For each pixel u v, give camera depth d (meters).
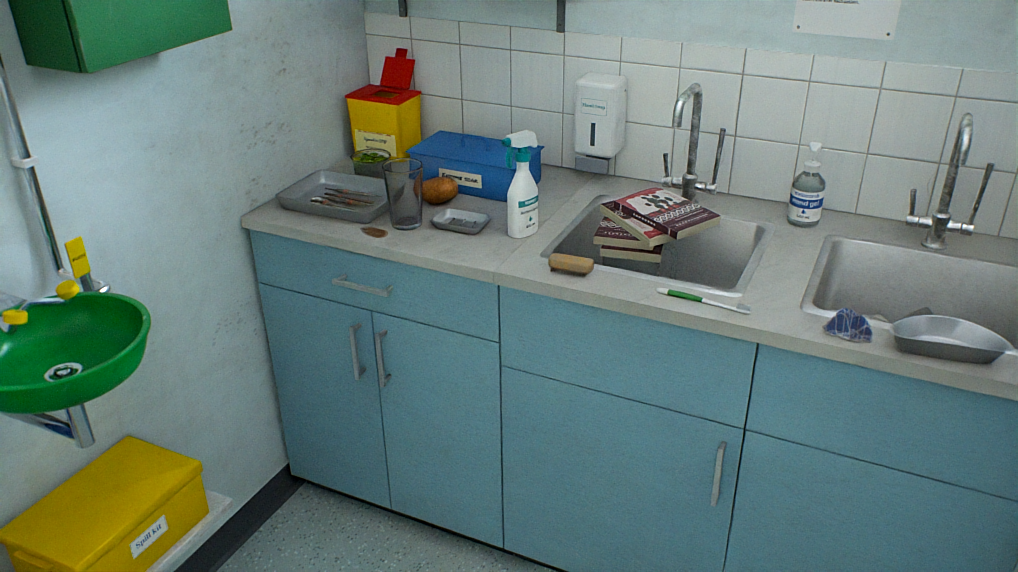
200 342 2.077
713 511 1.881
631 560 2.055
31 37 1.497
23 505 1.719
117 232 1.789
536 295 1.829
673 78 2.102
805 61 1.955
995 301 1.860
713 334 1.685
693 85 1.922
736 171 2.137
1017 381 1.464
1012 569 1.633
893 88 1.901
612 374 1.835
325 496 2.531
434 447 2.179
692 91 1.895
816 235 1.962
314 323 2.167
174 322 1.986
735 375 1.705
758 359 1.667
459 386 2.046
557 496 2.067
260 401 2.333
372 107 2.315
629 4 2.077
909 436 1.602
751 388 1.726
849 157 2.006
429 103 2.436
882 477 1.665
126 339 1.533
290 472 2.522
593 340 1.816
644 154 2.223
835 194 2.058
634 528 2.005
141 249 1.855
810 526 1.788
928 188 1.962
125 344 1.524
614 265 2.229
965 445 1.563
